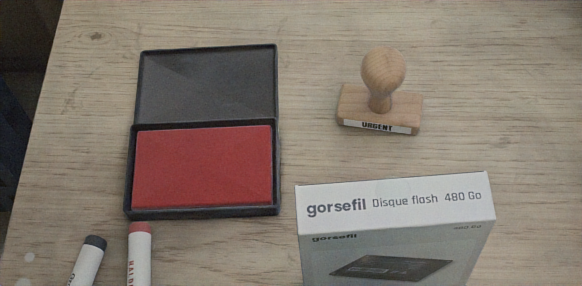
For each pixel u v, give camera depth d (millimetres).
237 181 529
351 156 550
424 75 581
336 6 618
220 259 517
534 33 595
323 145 556
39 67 1000
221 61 593
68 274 517
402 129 546
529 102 564
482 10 608
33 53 972
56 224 536
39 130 575
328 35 604
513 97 567
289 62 593
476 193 378
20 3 883
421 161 545
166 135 551
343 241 383
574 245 508
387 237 382
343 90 558
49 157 563
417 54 591
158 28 617
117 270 517
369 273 428
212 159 539
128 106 581
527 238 512
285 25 611
